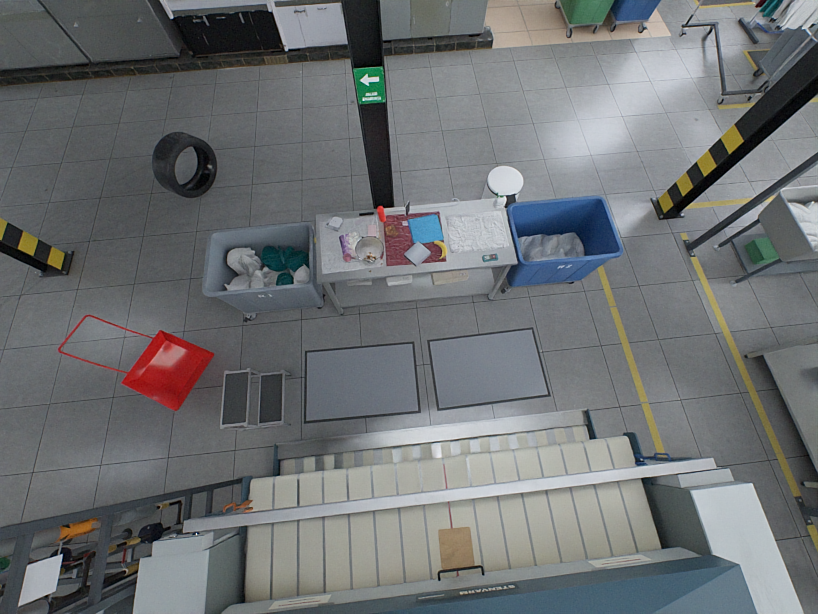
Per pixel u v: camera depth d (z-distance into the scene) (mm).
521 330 3629
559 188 4264
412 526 2188
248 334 3622
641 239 4011
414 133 4578
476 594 1700
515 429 2921
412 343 3582
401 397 3388
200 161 4247
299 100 4791
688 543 2006
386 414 3338
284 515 1716
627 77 4939
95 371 3490
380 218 3030
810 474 3150
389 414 3338
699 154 4448
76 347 3576
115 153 4471
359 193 4243
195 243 4004
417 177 4326
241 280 3275
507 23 5355
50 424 3313
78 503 3079
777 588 1787
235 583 2087
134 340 3602
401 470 2300
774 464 3180
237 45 4815
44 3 4173
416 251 2932
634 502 2232
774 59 4589
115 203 4200
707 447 3232
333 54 5000
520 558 2127
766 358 3314
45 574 1420
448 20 4829
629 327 3641
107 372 3486
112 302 3750
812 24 3979
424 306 3728
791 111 2873
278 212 4149
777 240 3262
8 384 3445
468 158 4430
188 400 3390
